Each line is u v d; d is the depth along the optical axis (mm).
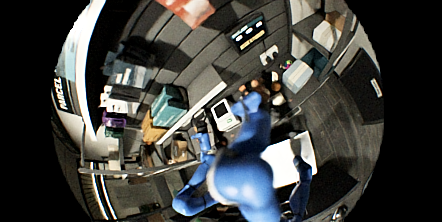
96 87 202
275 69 649
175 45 313
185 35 295
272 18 316
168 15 198
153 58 256
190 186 368
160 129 514
